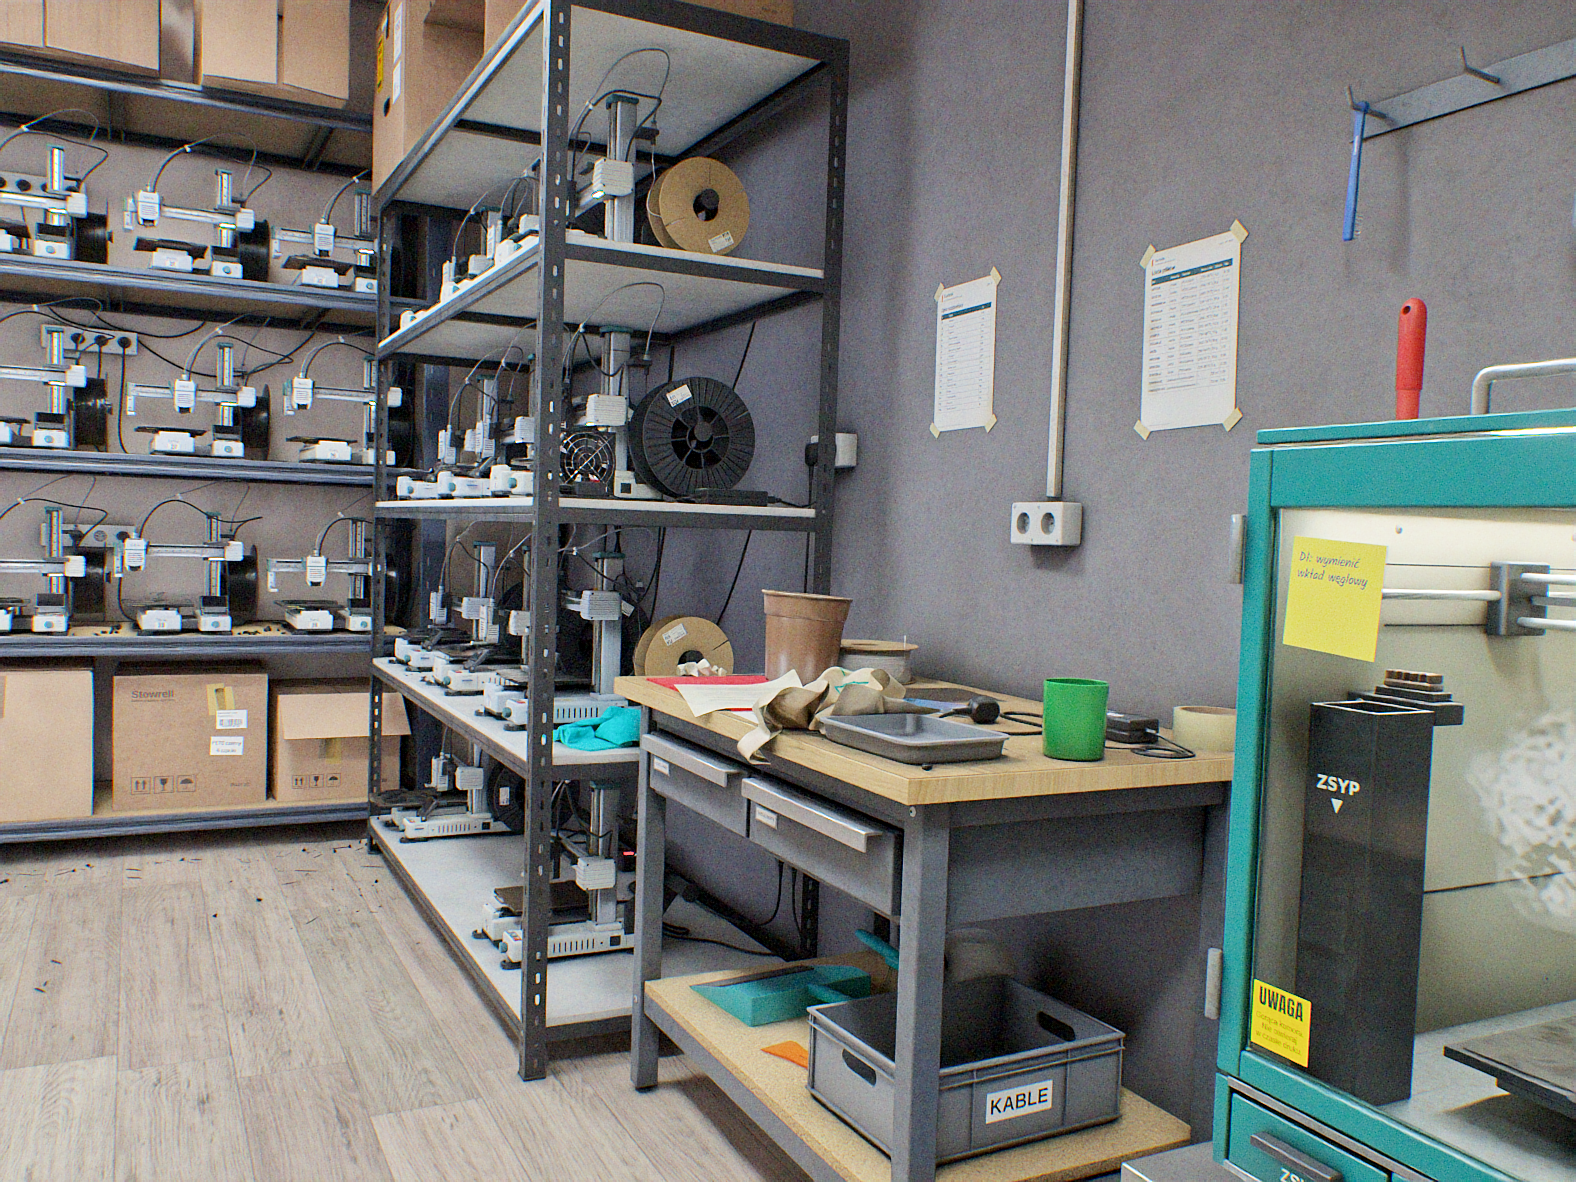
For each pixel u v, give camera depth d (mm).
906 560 2589
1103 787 1581
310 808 3986
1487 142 1482
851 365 2793
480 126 3092
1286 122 1741
